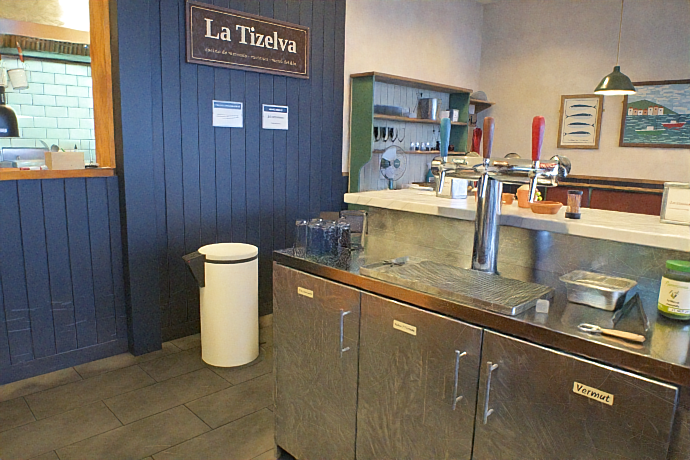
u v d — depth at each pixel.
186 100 3.069
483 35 5.313
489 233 1.553
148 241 2.925
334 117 3.968
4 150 4.219
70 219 2.693
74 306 2.773
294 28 3.538
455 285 1.390
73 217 2.703
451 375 1.347
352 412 1.661
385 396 1.539
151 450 2.065
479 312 1.262
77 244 2.738
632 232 1.337
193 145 3.148
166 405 2.430
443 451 1.395
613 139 4.490
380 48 4.242
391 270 1.546
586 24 4.542
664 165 4.212
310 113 3.791
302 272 1.777
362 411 1.624
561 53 4.740
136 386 2.608
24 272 2.569
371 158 3.964
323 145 3.929
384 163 3.931
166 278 3.150
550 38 4.799
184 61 3.021
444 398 1.372
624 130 4.400
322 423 1.787
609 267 1.524
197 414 2.358
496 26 5.193
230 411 2.395
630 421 1.020
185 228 3.193
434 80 4.844
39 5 3.647
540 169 1.404
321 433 1.798
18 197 2.500
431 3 4.642
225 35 3.165
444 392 1.370
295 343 1.852
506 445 1.244
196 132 3.149
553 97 4.847
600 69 4.501
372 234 2.247
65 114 4.642
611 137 4.501
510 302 1.241
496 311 1.239
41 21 3.517
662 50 4.121
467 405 1.319
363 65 4.128
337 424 1.725
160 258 3.101
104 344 2.919
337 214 3.329
